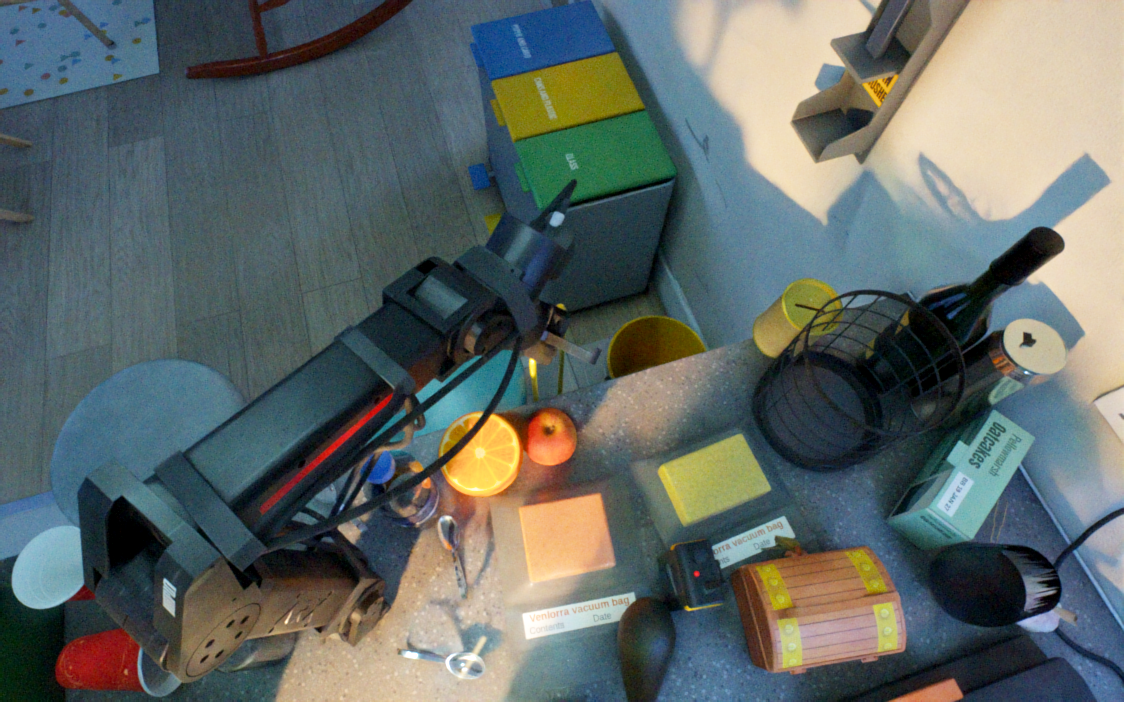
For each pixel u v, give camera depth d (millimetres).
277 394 371
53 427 1753
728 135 1247
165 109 2258
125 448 1055
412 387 394
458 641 690
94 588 354
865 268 950
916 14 725
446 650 686
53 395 1794
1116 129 559
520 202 1671
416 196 2082
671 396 808
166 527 307
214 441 345
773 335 787
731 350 835
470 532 739
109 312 1907
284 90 2292
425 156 2154
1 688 592
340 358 395
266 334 1870
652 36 1468
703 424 792
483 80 1712
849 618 609
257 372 1818
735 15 1104
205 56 2371
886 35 719
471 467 706
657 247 1813
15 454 1721
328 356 395
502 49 1603
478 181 2008
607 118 1510
